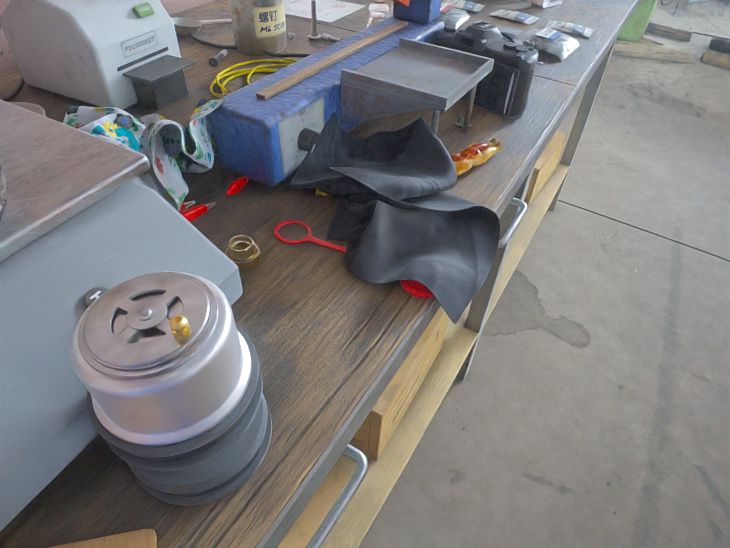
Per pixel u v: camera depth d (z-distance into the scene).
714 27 4.180
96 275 0.301
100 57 0.559
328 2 1.021
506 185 0.521
